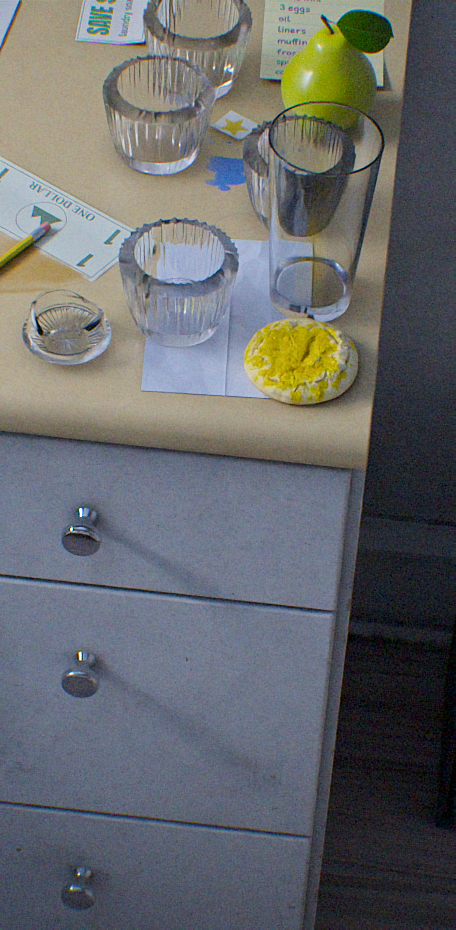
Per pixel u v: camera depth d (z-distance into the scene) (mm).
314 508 2114
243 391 2066
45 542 2174
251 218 2207
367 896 2863
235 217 2207
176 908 2503
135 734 2332
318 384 2052
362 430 2044
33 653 2271
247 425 2047
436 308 2793
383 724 3024
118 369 2078
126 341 2100
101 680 2286
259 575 2174
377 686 3062
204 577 2183
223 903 2489
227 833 2416
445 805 2894
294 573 2168
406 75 2591
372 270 2169
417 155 2657
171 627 2230
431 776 2977
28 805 2424
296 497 2107
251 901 2483
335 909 2849
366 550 3022
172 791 2382
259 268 2164
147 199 2218
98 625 2238
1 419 2062
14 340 2096
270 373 2057
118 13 2389
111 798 2398
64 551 2179
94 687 2247
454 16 2538
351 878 2878
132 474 2109
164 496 2122
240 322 2119
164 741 2334
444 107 2613
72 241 2177
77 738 2344
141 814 2409
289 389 2050
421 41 2562
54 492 2132
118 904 2508
